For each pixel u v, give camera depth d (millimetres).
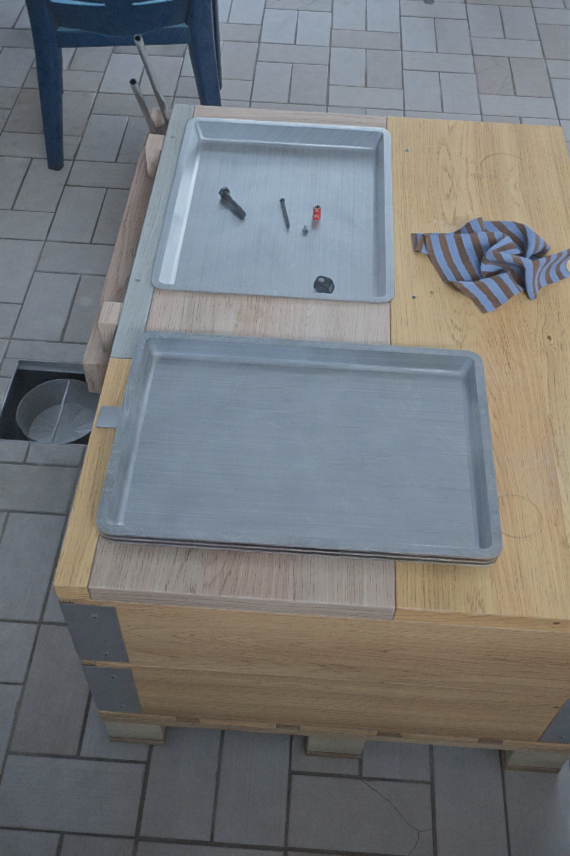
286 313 1459
